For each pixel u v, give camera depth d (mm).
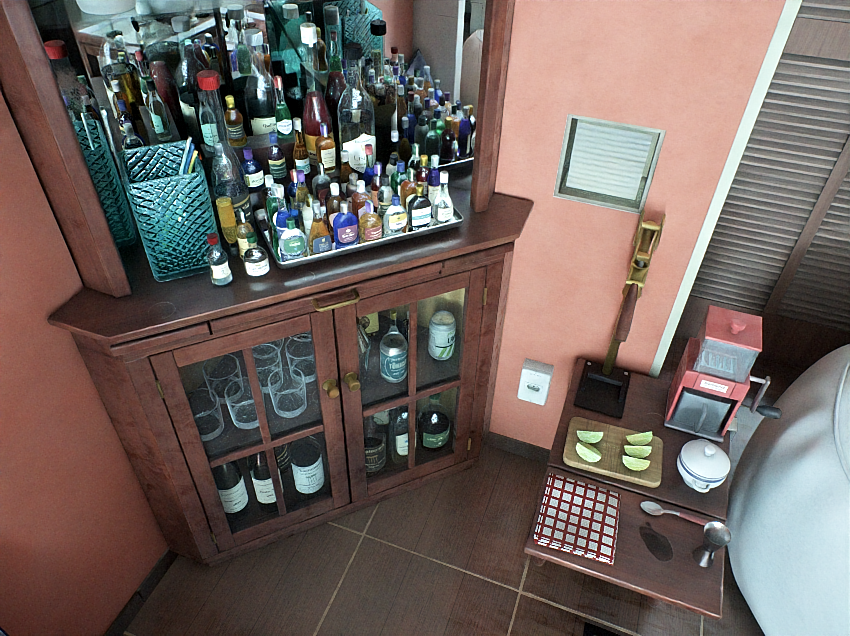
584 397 1543
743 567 1590
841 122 1777
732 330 1323
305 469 1677
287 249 1215
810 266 2064
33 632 1313
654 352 1582
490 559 1752
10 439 1134
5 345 1076
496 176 1434
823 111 1787
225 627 1612
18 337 1095
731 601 1686
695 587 1223
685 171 1283
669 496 1359
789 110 1805
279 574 1711
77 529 1353
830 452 1408
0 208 1006
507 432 1959
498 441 1989
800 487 1433
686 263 1405
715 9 1099
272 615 1634
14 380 1110
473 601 1669
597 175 1366
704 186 1288
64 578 1355
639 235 1311
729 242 2106
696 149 1249
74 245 1119
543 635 1612
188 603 1653
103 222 1070
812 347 2221
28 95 935
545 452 1943
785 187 1931
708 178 1276
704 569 1248
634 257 1304
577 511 1324
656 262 1428
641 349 1590
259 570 1718
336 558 1746
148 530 1592
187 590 1677
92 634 1493
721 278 2188
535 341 1694
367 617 1634
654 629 1630
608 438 1444
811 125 1806
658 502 1348
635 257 1305
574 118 1342
